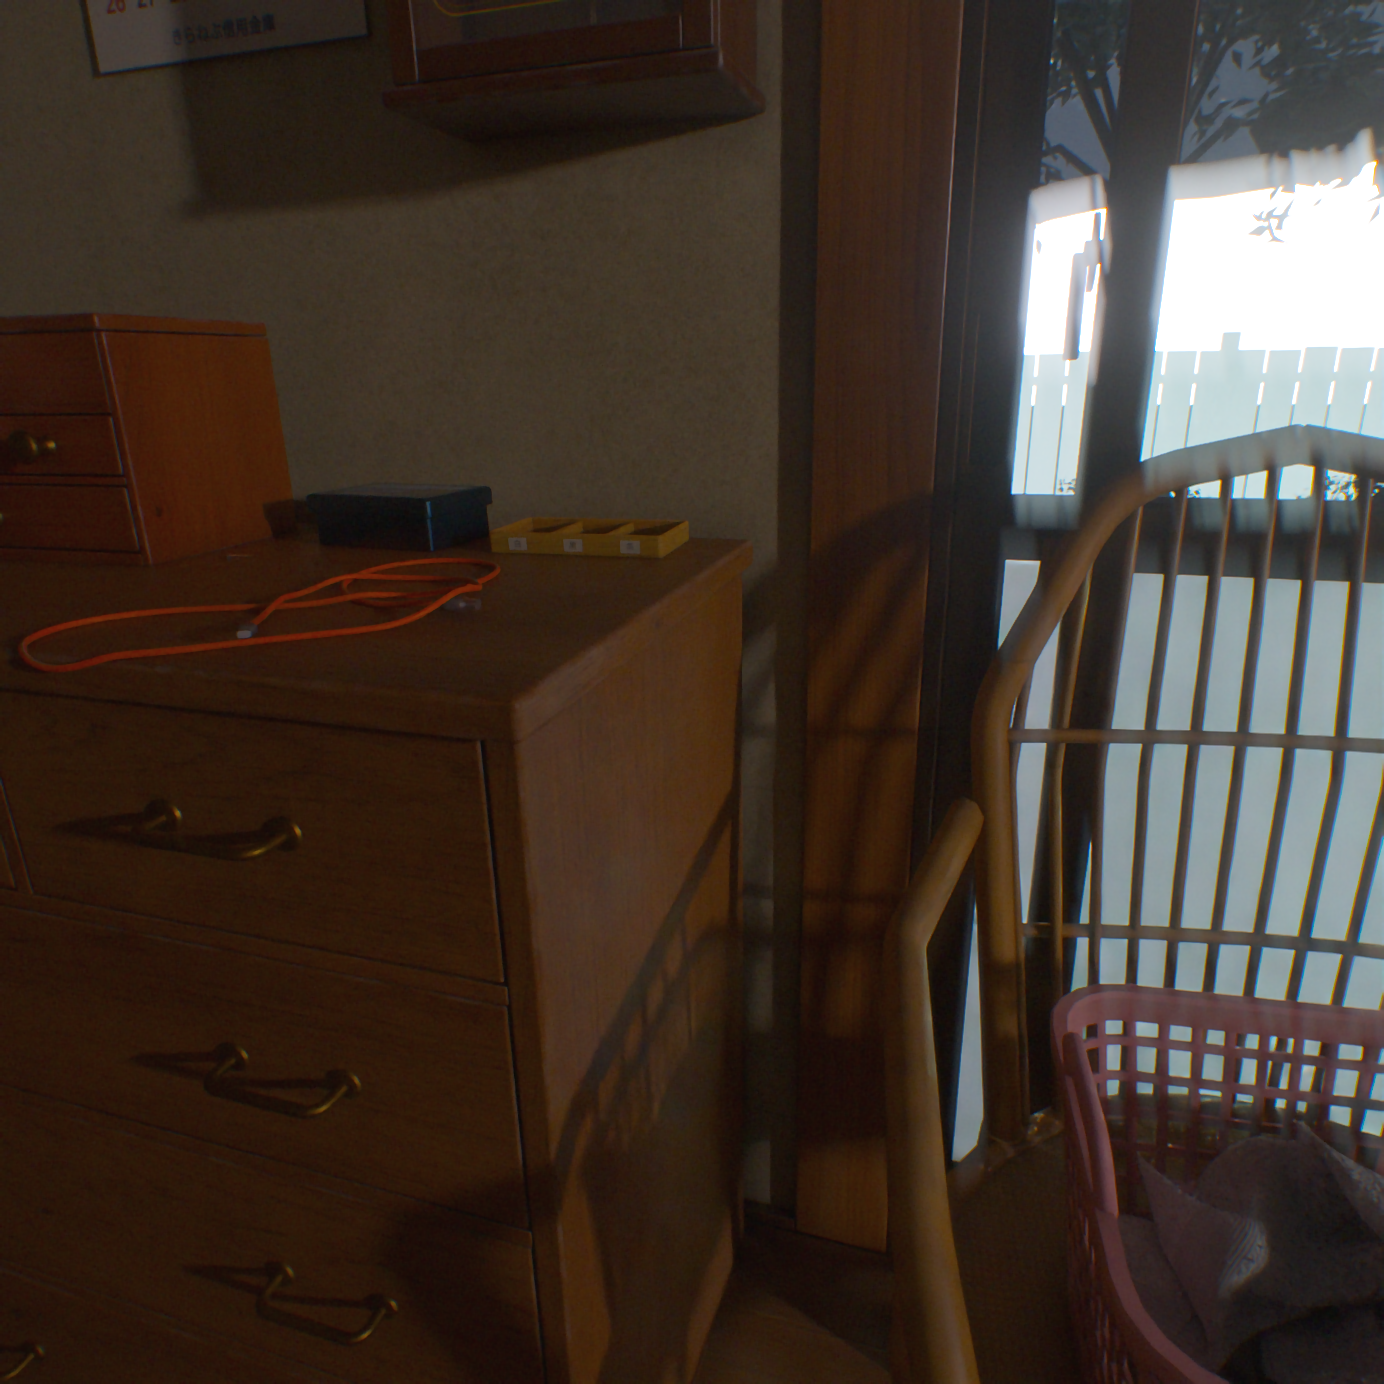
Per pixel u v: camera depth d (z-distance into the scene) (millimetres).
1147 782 758
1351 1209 560
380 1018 591
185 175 986
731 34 718
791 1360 1020
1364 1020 609
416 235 930
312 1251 691
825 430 854
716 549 842
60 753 603
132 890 624
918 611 880
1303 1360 519
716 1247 1035
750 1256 1140
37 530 834
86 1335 836
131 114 982
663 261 866
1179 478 708
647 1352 813
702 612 788
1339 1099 624
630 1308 756
